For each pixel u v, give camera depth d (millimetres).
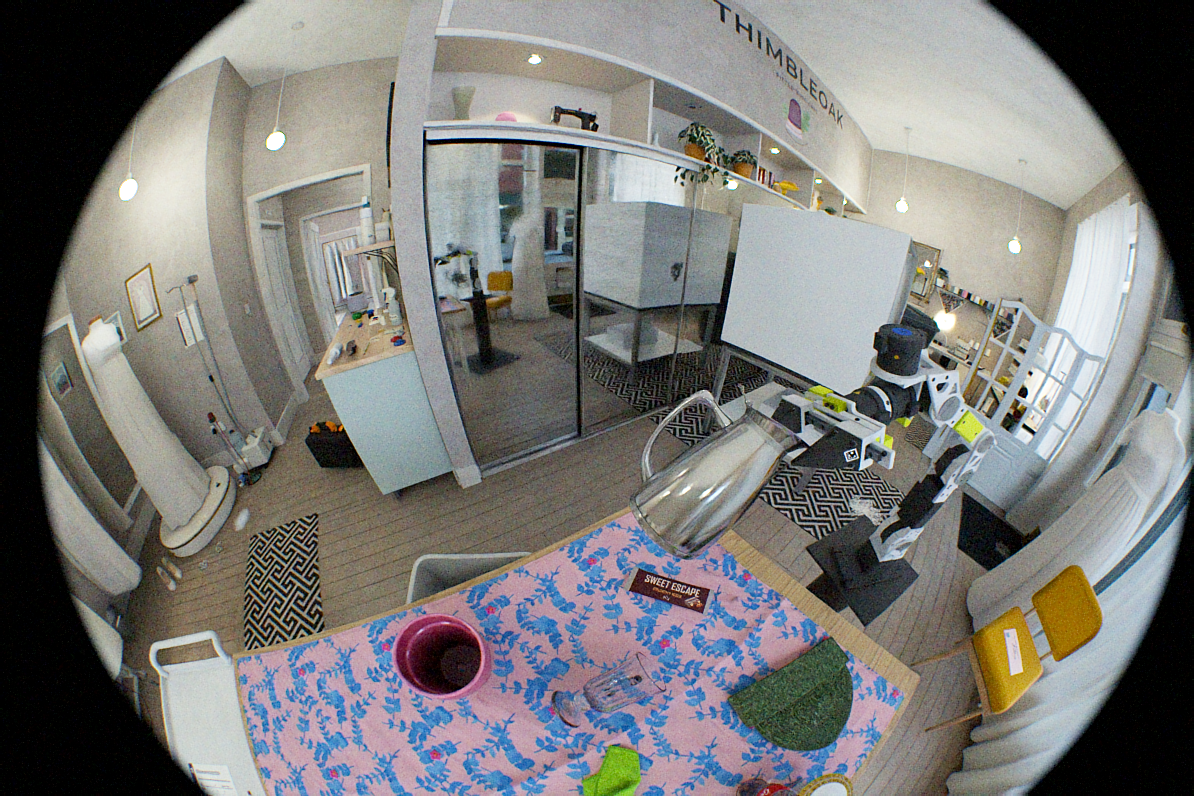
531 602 497
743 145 1616
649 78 934
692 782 215
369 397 1161
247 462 1341
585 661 408
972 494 1553
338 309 5811
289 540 1094
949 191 1871
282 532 1117
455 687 320
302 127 931
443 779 180
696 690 361
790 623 453
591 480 1777
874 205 2897
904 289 1377
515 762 237
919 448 2092
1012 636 334
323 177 1384
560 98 1051
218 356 1101
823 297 1201
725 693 352
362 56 733
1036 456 1039
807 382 1433
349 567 1091
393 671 326
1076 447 645
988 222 1619
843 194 2474
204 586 582
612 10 546
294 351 2494
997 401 1512
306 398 2294
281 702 168
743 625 461
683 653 423
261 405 1510
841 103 1594
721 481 286
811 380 1411
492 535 1407
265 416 1564
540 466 1853
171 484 636
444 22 340
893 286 917
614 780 223
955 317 2603
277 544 1042
